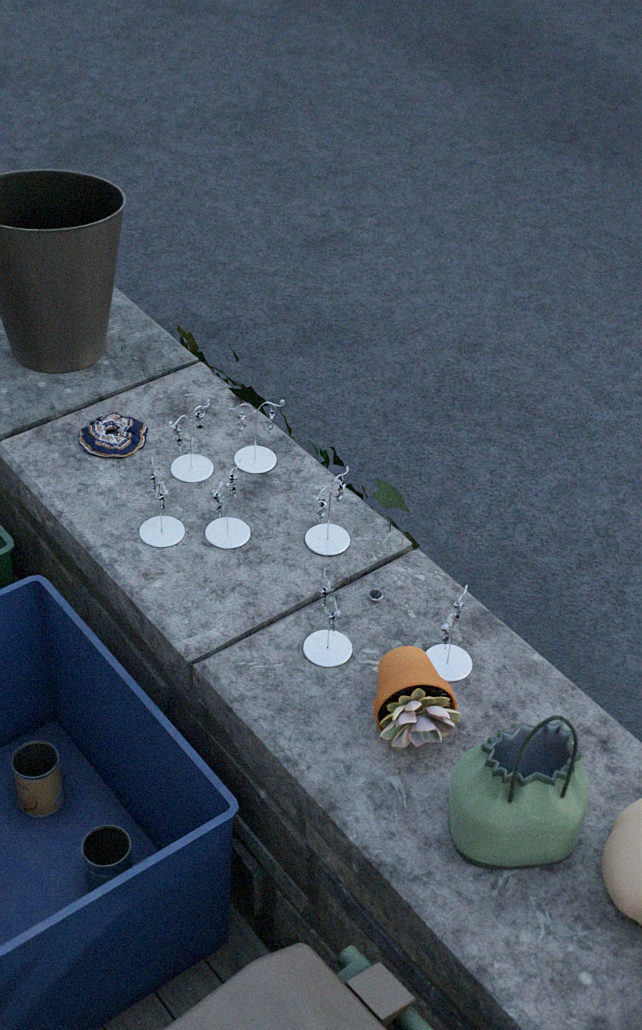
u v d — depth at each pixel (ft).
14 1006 5.737
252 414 7.593
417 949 5.583
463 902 5.337
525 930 5.260
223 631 6.357
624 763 5.894
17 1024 5.842
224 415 7.572
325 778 5.749
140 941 6.117
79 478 7.113
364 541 6.864
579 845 5.563
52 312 7.471
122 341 8.052
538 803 5.207
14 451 7.254
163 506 6.585
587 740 5.977
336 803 5.657
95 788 7.341
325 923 6.319
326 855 5.952
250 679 6.134
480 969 5.135
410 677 5.730
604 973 5.141
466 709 6.069
